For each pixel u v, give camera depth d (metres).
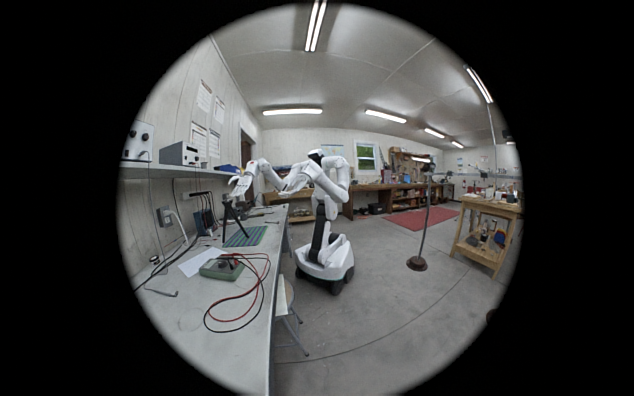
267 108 1.983
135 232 0.211
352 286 1.159
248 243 0.554
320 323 0.774
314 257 1.101
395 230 2.391
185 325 0.119
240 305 0.223
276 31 0.503
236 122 1.380
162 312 0.114
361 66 1.054
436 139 3.353
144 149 0.166
